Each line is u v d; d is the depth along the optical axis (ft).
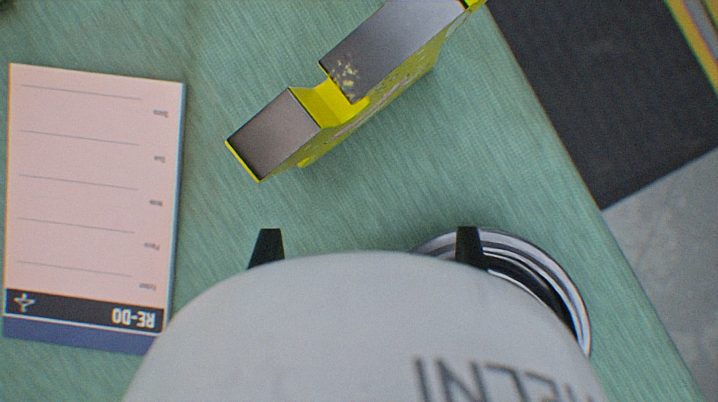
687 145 3.627
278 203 0.908
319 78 0.876
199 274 0.935
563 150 0.887
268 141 0.565
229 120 0.897
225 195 0.913
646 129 3.633
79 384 0.978
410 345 0.216
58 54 0.905
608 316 0.889
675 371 0.899
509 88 0.858
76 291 0.930
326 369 0.206
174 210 0.901
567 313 0.766
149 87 0.875
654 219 3.739
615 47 3.583
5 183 0.940
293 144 0.563
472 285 0.259
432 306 0.237
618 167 3.678
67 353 0.972
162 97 0.876
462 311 0.238
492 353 0.221
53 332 0.942
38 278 0.932
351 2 0.858
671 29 3.541
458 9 0.532
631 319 0.887
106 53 0.898
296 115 0.559
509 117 0.861
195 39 0.884
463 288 0.254
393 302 0.237
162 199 0.898
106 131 0.890
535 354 0.232
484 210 0.883
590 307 0.890
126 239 0.911
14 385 0.988
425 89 0.866
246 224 0.917
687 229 3.730
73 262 0.924
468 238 0.361
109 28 0.892
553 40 3.604
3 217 0.949
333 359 0.210
